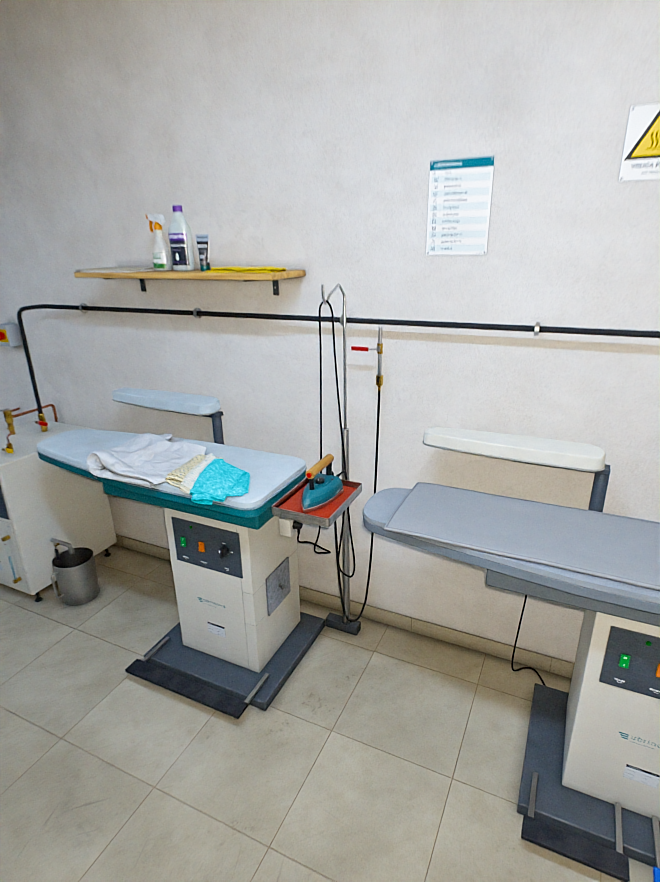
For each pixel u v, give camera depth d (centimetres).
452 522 163.1
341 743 192.9
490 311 185.9
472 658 230.6
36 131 245.6
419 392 207.2
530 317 180.9
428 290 192.7
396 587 243.4
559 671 220.3
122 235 244.2
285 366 229.7
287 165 199.8
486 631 230.4
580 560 141.9
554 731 190.7
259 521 189.5
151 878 153.0
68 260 263.7
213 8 192.3
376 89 178.0
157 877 153.3
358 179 190.3
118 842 162.4
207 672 220.1
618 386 176.3
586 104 155.3
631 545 149.1
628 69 148.6
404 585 241.1
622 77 149.8
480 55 162.4
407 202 185.7
